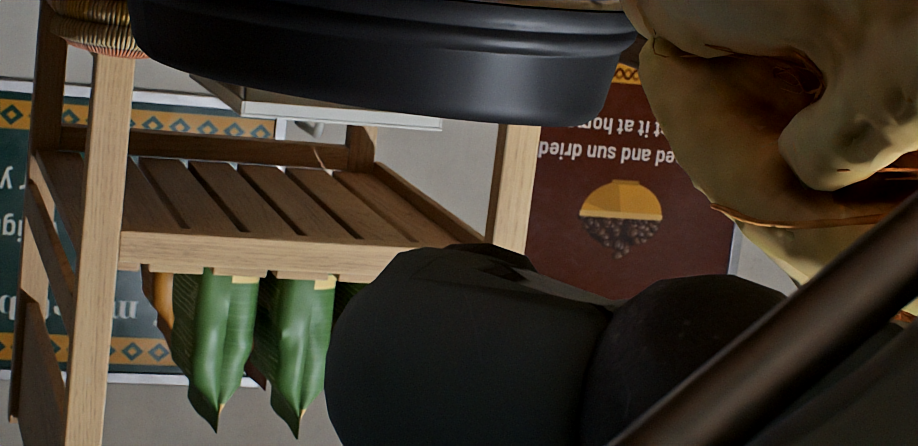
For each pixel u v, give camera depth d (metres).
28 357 2.216
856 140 0.107
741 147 0.118
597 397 0.083
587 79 0.210
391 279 0.093
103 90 1.668
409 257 0.094
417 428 0.088
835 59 0.107
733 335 0.081
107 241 1.700
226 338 1.912
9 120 3.195
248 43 0.197
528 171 1.814
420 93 0.197
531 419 0.084
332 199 2.165
